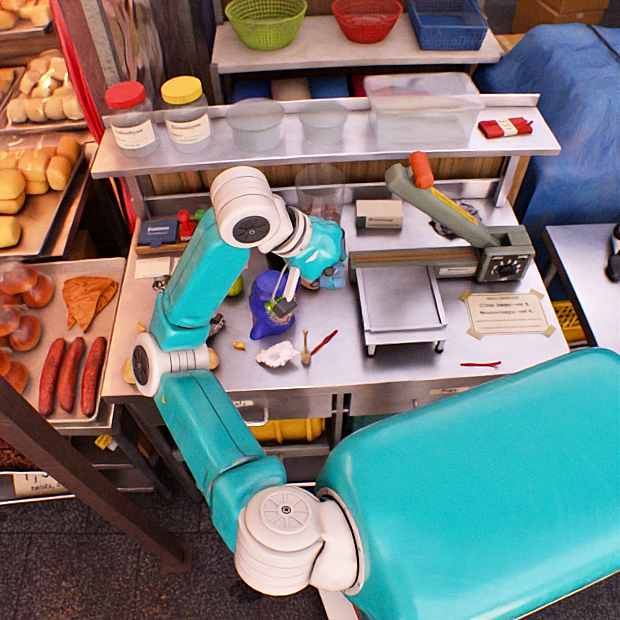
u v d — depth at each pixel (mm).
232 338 1133
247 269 1251
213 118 1156
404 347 1104
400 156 1067
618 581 1527
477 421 563
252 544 506
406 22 1975
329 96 2049
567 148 1451
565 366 603
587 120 1412
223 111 1143
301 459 1680
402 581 473
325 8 2012
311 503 549
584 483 511
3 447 1488
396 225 1307
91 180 1766
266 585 527
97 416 1248
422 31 1757
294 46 1870
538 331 1113
